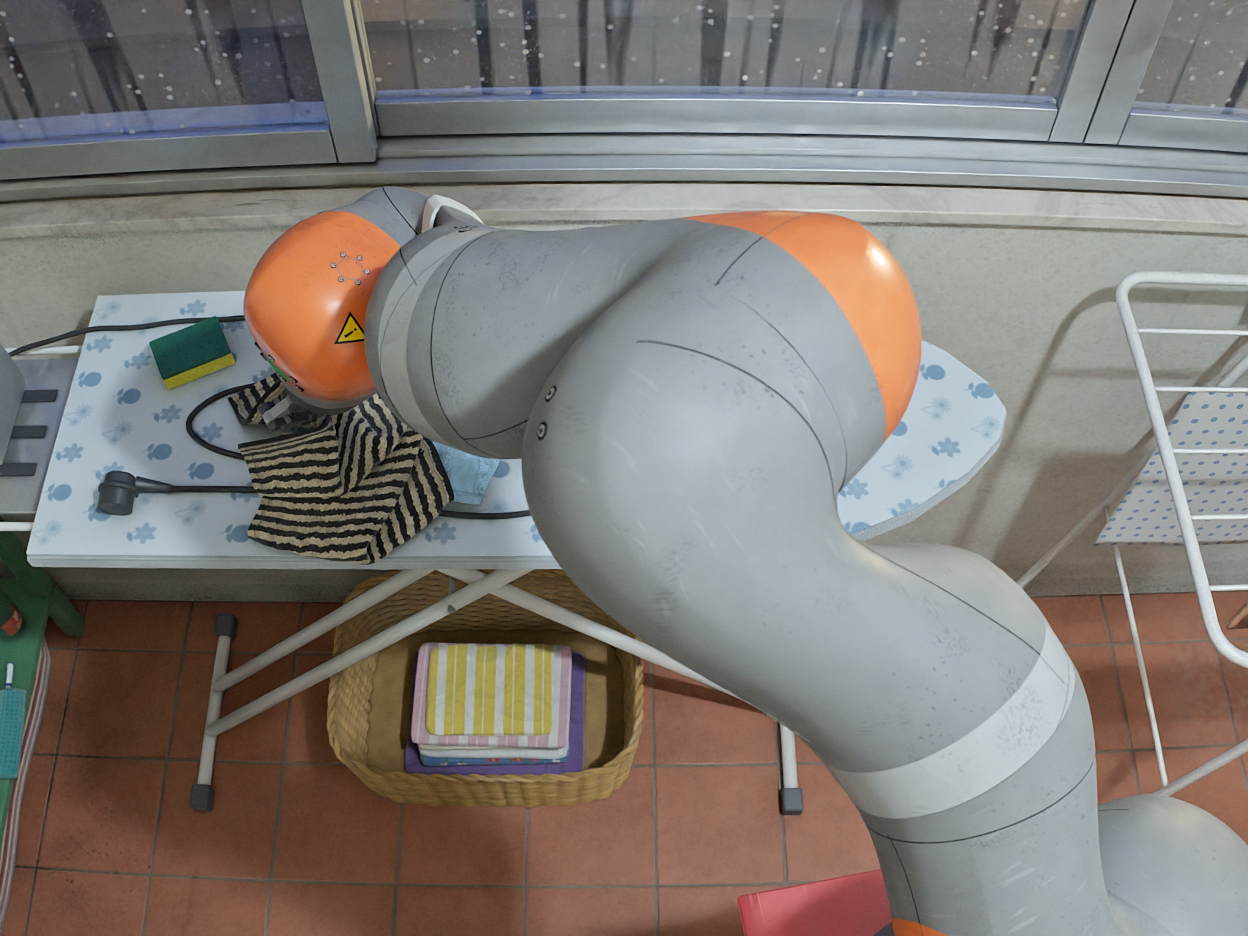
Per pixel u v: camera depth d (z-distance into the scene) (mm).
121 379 1320
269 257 816
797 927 1048
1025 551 2026
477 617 2090
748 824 1946
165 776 1976
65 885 1868
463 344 663
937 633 562
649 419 514
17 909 1842
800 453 531
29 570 1902
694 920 1863
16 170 1323
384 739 2013
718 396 517
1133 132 1354
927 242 1395
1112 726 2032
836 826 1944
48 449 1307
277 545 1198
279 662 2089
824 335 536
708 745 2018
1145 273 1352
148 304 1378
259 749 2004
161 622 2126
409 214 864
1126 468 1810
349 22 1183
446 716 1926
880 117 1345
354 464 1204
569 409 529
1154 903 627
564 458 525
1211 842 661
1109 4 1202
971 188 1385
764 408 522
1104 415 1691
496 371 661
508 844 1926
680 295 541
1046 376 1613
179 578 2079
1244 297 1470
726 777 1989
